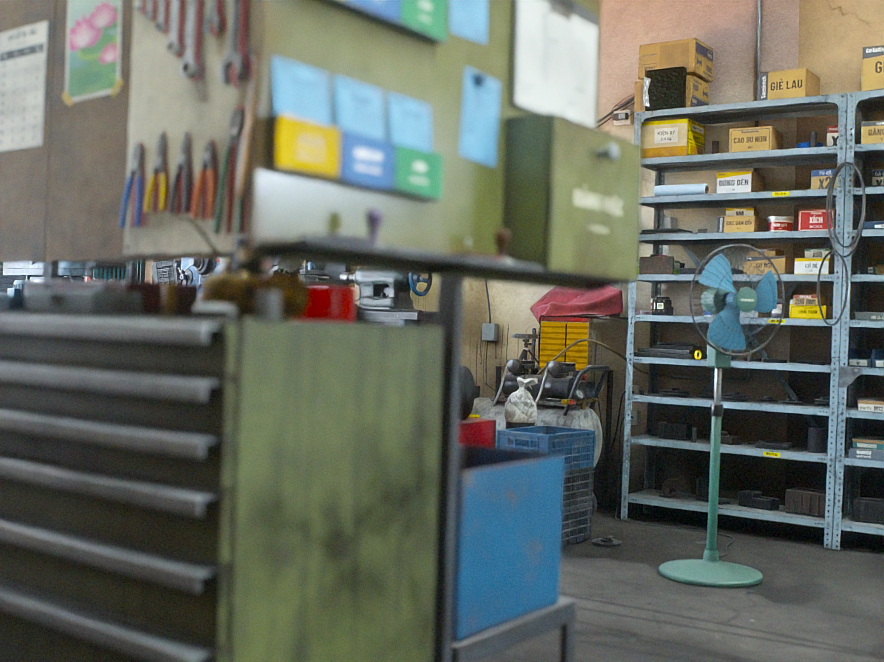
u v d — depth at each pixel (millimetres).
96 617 1537
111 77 2319
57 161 2433
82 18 2388
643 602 3532
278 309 1505
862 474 4744
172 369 1447
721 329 3776
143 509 1478
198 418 1414
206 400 1405
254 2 2056
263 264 1650
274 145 1383
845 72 4817
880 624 3324
